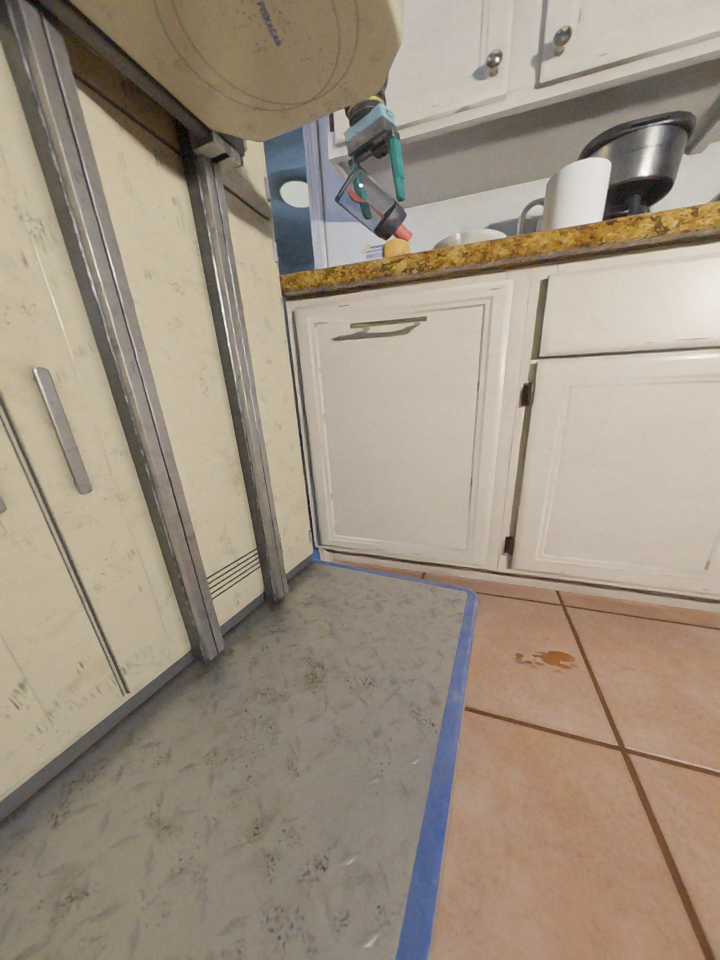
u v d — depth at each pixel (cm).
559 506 62.0
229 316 38.5
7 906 21.9
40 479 26.0
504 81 63.7
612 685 51.3
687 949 26.7
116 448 30.8
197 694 37.6
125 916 21.3
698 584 58.5
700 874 30.9
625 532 60.0
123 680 33.9
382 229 58.3
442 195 96.0
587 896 29.7
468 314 55.6
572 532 62.9
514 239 47.7
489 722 45.9
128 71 25.5
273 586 52.4
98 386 28.9
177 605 38.5
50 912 21.6
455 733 32.6
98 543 30.2
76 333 27.1
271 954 19.7
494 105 66.5
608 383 52.6
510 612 69.5
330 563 67.7
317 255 114.0
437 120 70.0
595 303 49.3
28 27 21.1
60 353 26.4
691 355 48.1
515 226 95.3
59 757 29.6
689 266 44.8
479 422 60.8
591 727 44.9
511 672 54.2
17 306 23.8
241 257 42.4
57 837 25.3
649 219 42.7
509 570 71.0
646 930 27.7
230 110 29.1
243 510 47.1
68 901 22.0
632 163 59.9
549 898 29.7
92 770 30.0
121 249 29.6
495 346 55.4
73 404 27.5
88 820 26.3
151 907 21.7
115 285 27.2
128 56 24.9
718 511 54.3
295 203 218.2
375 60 25.2
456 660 41.7
